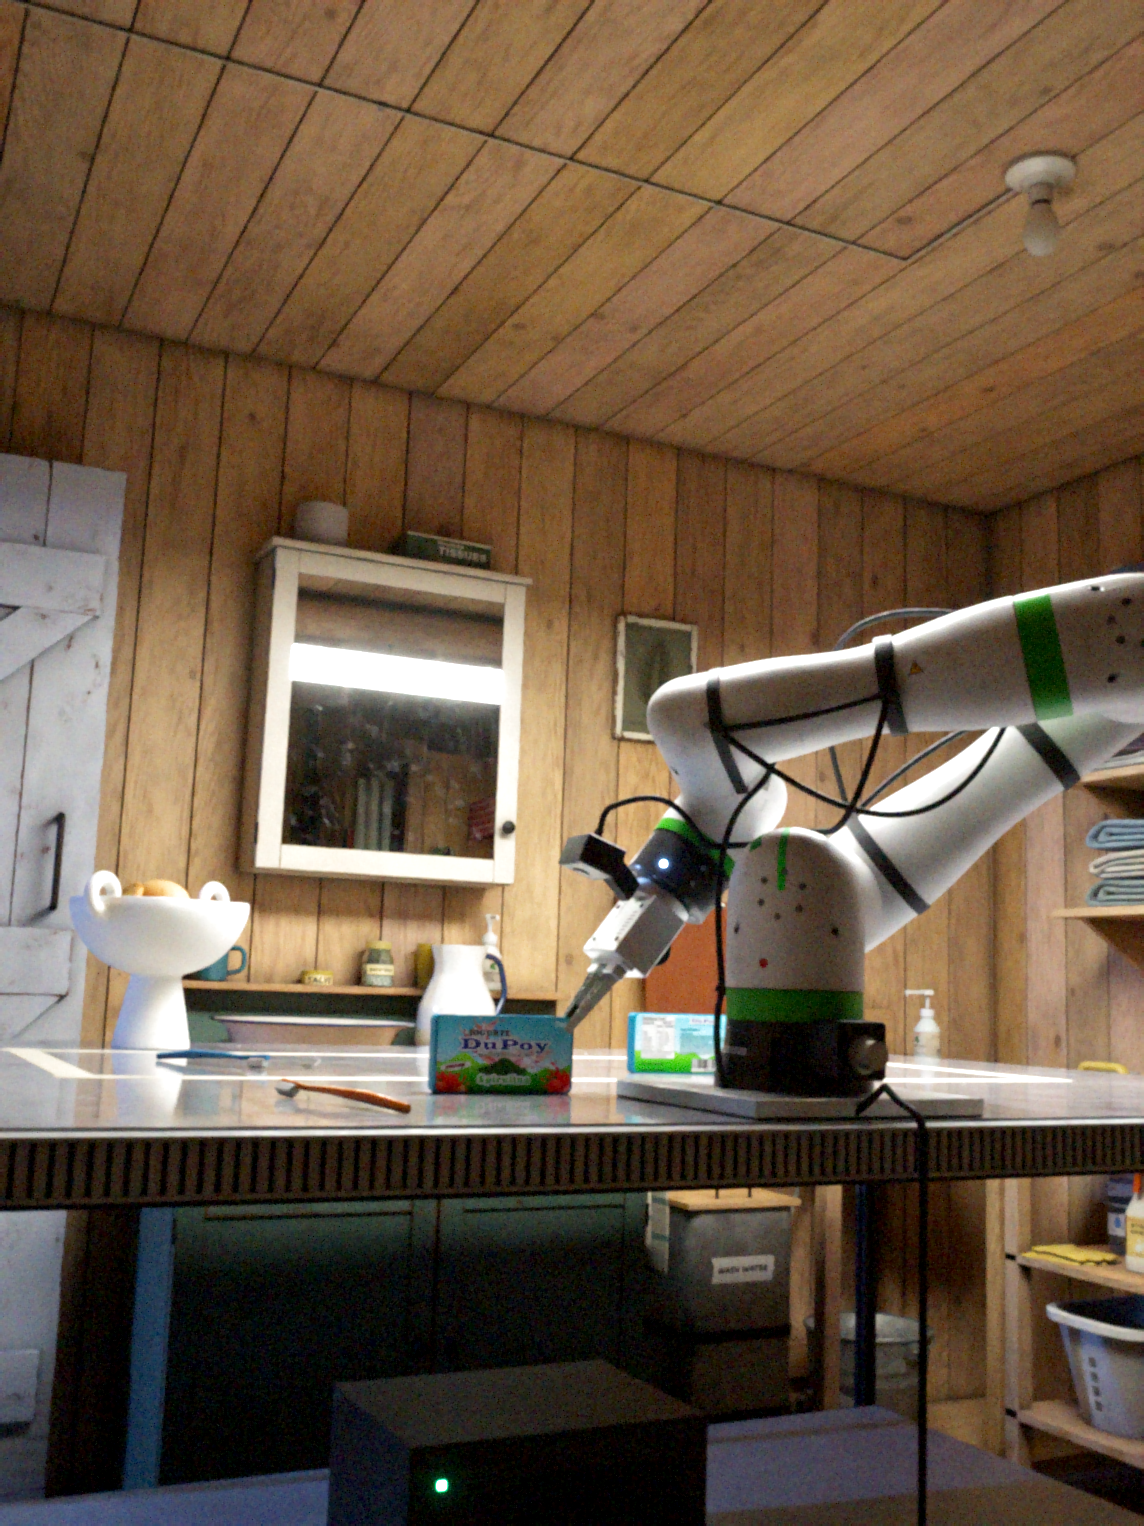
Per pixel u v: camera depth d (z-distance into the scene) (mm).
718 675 1491
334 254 2727
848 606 3810
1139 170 2351
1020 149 2307
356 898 3145
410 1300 2607
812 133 2287
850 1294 3556
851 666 1443
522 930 3303
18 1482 2579
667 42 2078
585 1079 1743
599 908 3393
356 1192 1059
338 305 2935
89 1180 983
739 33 2052
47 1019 2698
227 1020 2676
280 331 3062
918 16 2000
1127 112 2198
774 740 1464
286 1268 2525
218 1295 2470
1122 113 2201
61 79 2208
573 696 3432
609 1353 2763
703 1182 1187
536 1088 1489
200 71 2180
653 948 1516
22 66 2178
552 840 3362
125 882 2943
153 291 2898
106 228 2655
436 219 2589
